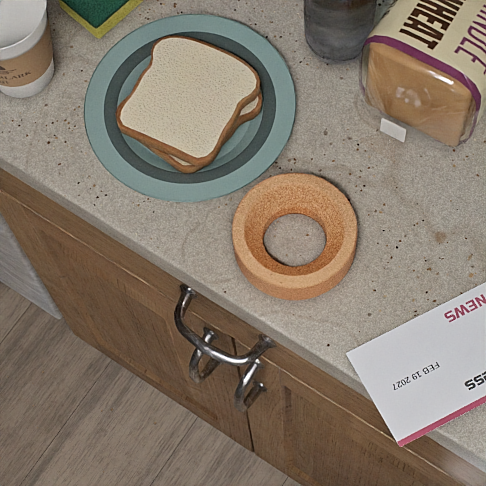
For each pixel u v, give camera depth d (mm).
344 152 1058
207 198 1028
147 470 1870
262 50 1086
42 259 1486
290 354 1129
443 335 982
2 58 1010
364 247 1021
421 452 1139
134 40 1097
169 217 1041
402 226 1027
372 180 1046
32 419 1913
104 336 1728
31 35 1000
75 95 1095
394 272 1010
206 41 1095
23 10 1073
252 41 1091
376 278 1009
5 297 2000
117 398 1920
